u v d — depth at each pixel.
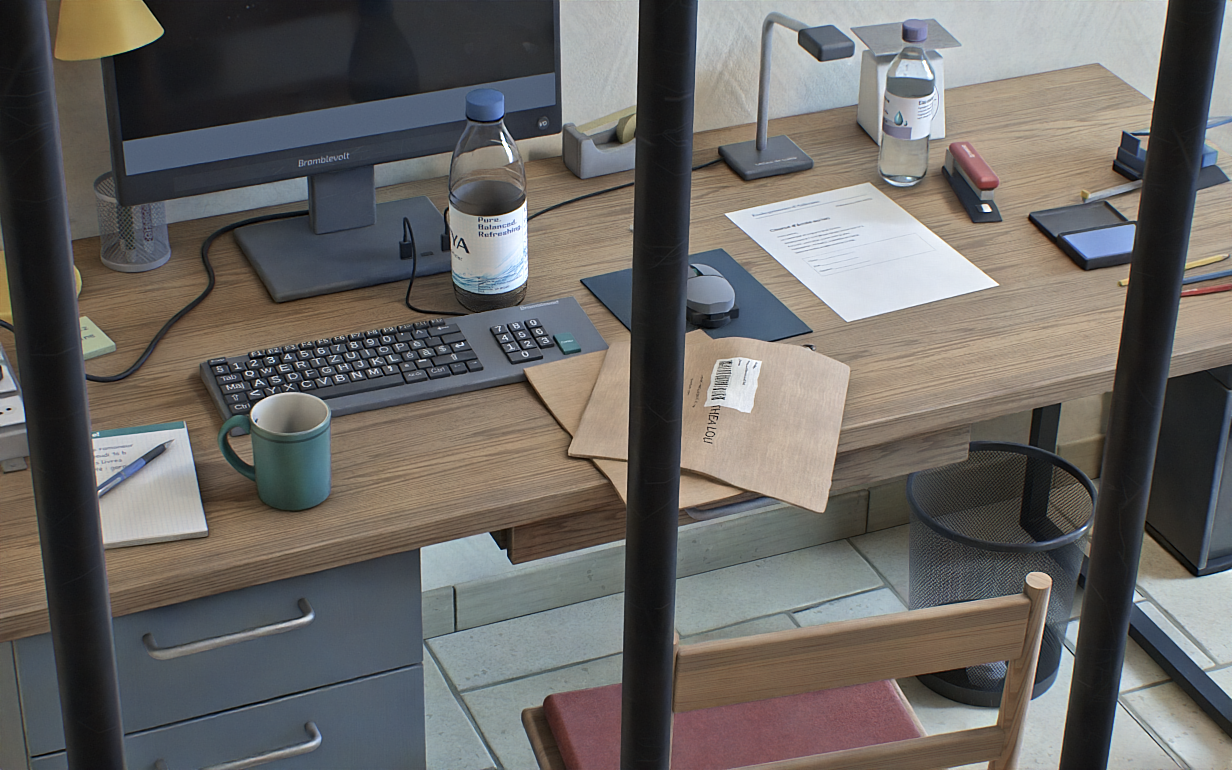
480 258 2.846
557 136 3.270
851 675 2.292
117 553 2.481
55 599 0.570
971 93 3.442
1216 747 3.418
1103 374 2.820
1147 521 3.844
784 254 3.035
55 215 0.520
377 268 2.958
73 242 3.029
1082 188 3.202
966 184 3.186
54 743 2.514
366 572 2.566
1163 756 3.399
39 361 0.536
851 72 3.409
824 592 3.706
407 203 3.102
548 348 2.809
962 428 2.816
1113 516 0.696
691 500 2.603
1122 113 3.396
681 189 0.580
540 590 3.628
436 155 3.211
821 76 3.392
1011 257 3.040
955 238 3.080
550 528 2.647
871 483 3.800
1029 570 3.596
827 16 3.348
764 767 2.346
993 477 3.552
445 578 3.558
